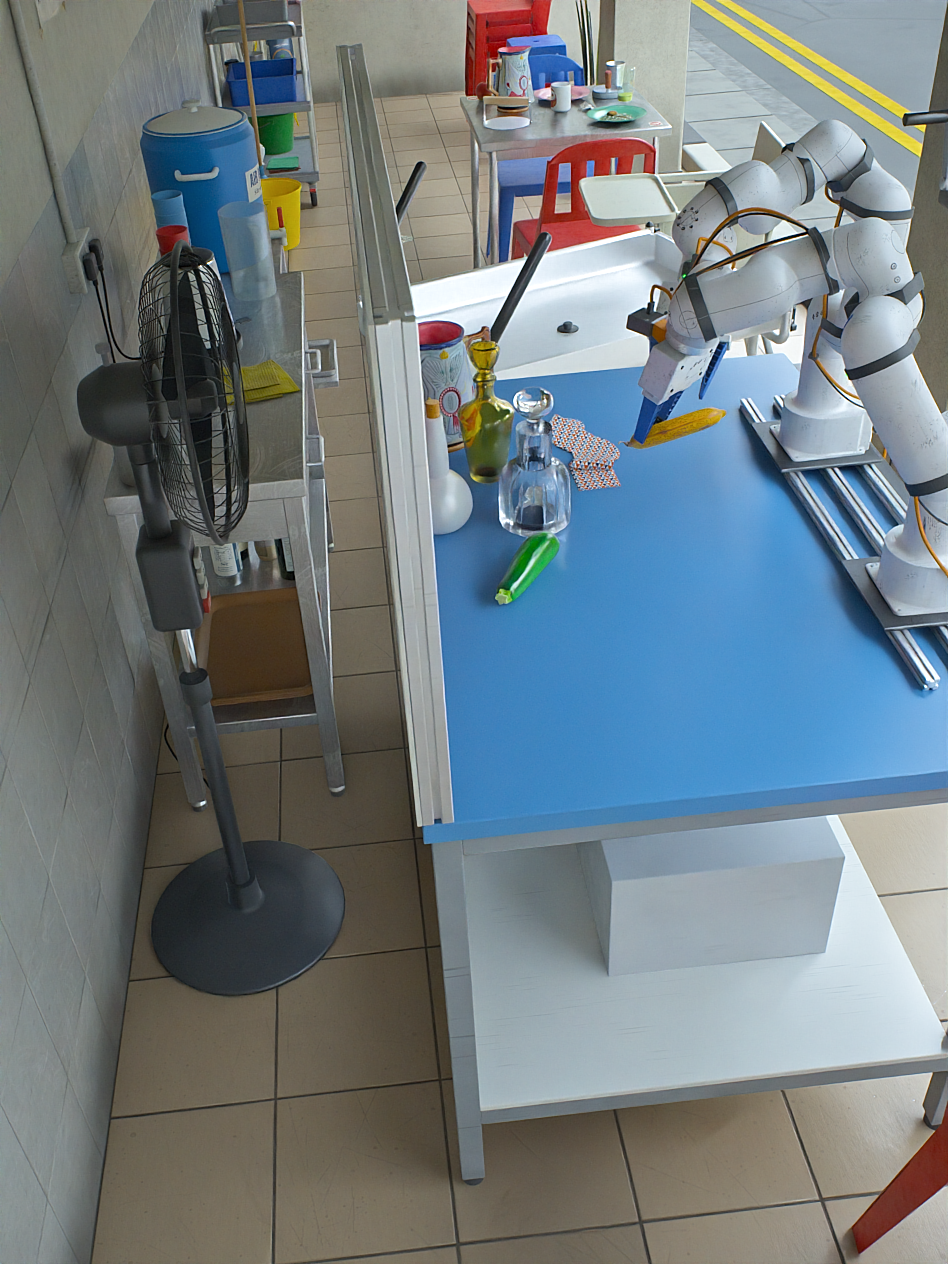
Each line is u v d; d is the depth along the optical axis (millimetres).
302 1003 2351
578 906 2205
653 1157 2058
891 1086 2135
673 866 1950
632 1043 1973
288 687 2694
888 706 1623
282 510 2409
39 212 2352
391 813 2745
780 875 1958
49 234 2414
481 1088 1926
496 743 1613
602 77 5867
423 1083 2197
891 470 2116
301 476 2281
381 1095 2183
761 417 2251
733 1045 1959
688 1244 1939
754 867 1941
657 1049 1962
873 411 1535
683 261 1909
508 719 1649
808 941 2068
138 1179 2085
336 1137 2124
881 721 1600
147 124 3199
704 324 1621
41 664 2054
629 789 1529
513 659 1753
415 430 1172
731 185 1829
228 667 2765
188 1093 2211
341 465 4054
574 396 2413
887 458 3078
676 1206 1989
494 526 2044
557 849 2319
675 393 1824
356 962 2421
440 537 2027
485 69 6834
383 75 7938
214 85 5879
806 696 1649
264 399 2551
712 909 1995
